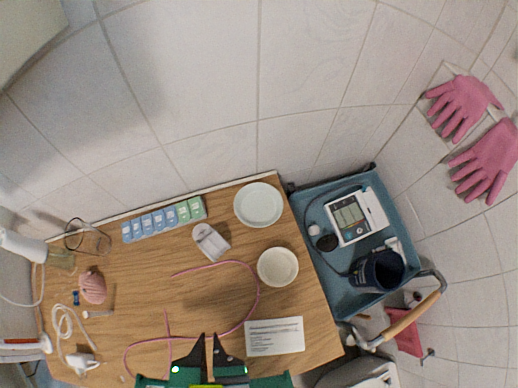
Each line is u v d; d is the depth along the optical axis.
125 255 0.344
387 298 0.629
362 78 0.259
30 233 0.279
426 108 0.323
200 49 0.163
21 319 0.174
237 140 0.319
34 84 0.089
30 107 0.104
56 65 0.094
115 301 0.299
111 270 0.327
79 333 0.248
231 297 0.325
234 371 0.160
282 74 0.225
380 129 0.421
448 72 0.226
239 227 0.382
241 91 0.233
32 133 0.130
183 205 0.371
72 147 0.189
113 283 0.315
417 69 0.249
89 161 0.226
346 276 0.440
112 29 0.102
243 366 0.166
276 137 0.344
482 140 0.203
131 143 0.238
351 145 0.452
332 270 0.456
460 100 0.220
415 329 0.404
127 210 0.386
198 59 0.173
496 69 0.163
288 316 0.312
